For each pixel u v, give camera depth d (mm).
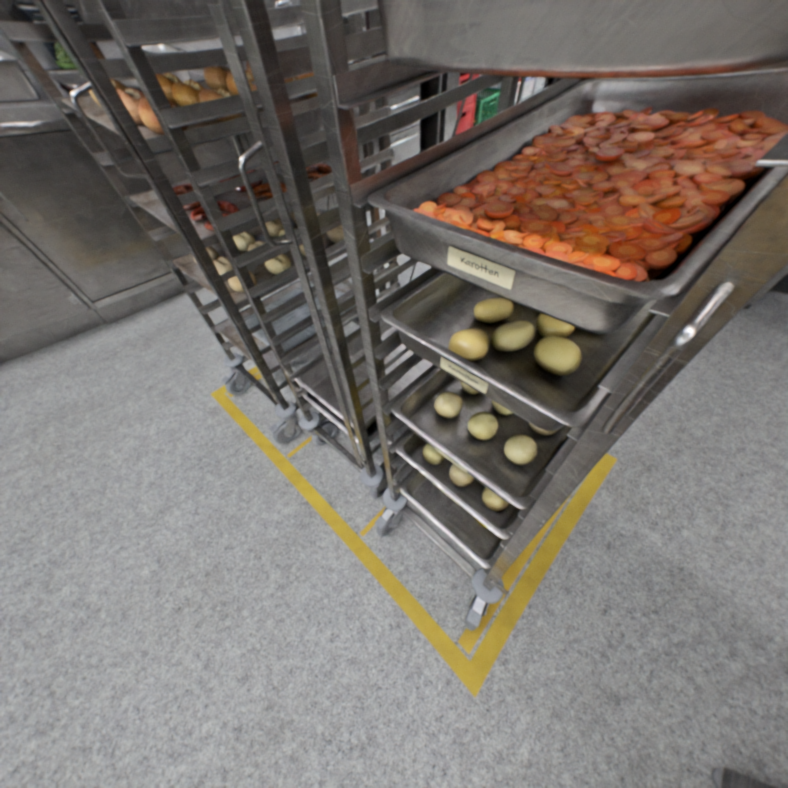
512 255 302
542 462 682
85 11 1998
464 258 356
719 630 1034
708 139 488
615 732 918
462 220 402
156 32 572
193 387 1763
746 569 1123
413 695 966
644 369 260
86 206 1770
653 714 936
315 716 957
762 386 1547
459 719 936
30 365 1932
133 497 1396
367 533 1238
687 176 413
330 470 1409
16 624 1165
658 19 198
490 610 1071
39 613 1175
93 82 643
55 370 1898
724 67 196
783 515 1219
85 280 1896
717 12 187
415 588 1119
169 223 938
